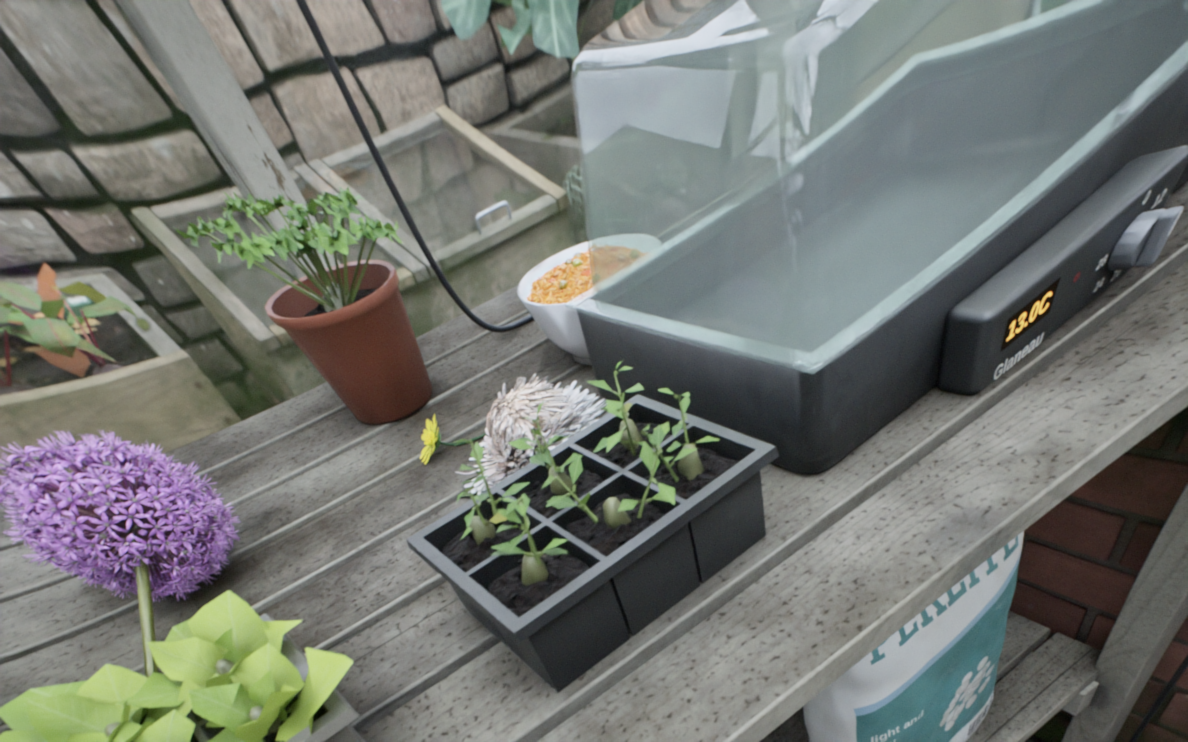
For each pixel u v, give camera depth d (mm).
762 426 432
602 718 343
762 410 423
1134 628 801
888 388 426
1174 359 418
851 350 386
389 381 599
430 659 404
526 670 379
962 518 377
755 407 426
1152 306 455
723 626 366
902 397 441
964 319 419
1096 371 431
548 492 393
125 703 322
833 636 343
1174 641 876
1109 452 394
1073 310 464
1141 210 450
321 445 628
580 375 604
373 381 594
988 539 365
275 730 320
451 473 543
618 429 430
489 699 371
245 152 653
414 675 397
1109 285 477
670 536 355
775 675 335
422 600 444
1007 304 413
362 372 586
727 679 341
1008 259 439
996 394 447
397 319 583
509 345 682
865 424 430
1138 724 986
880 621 344
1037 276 420
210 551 477
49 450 453
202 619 355
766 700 327
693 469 370
